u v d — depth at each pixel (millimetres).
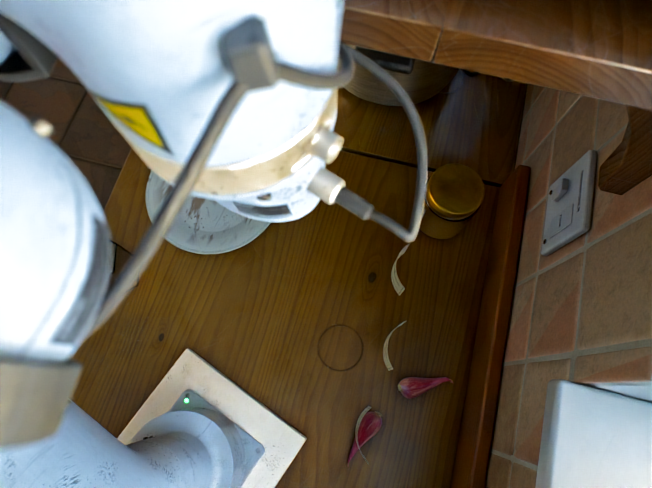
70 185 80
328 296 634
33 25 96
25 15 94
